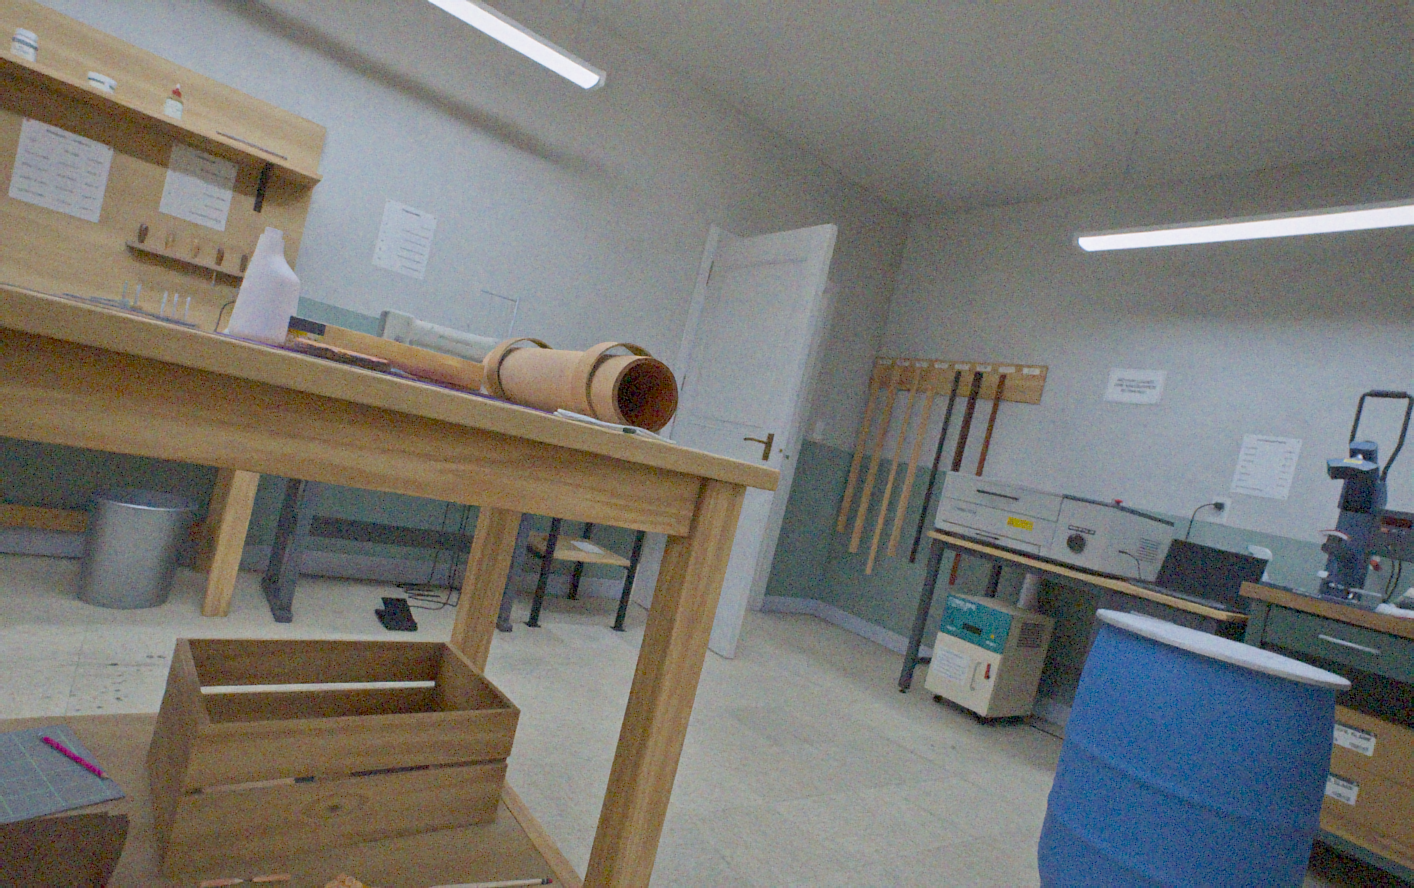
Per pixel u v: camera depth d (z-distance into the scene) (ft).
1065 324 12.993
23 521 8.279
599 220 11.905
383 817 3.730
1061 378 12.878
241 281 9.175
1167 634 5.207
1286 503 10.104
